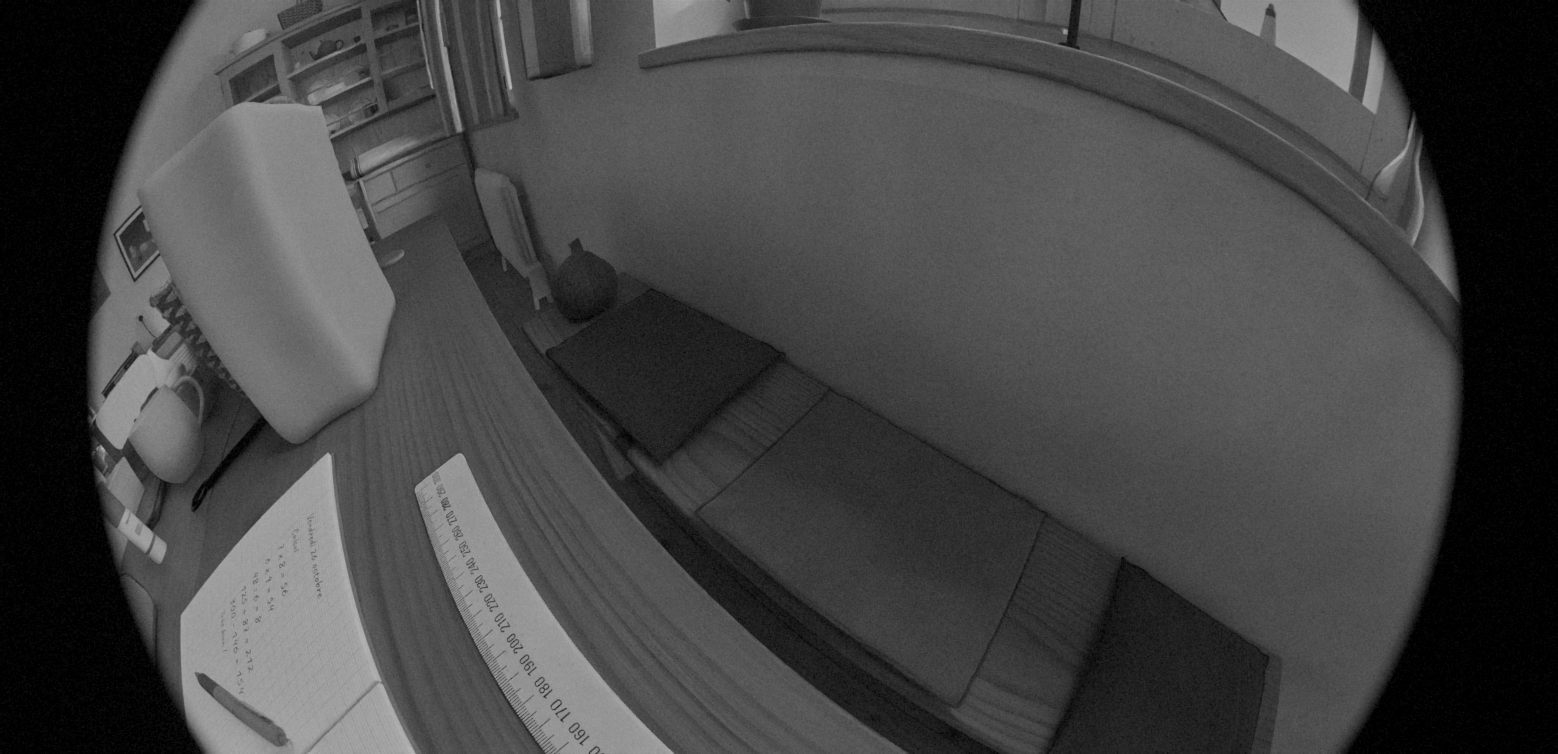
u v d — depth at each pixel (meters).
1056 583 0.356
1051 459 0.399
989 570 0.355
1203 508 0.255
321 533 0.104
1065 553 0.383
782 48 0.339
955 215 0.348
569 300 0.710
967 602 0.331
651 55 0.462
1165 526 0.301
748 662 0.102
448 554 0.116
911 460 0.467
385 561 0.108
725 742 0.082
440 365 0.210
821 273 0.519
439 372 0.205
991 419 0.441
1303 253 0.110
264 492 0.111
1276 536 0.176
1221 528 0.238
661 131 0.579
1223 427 0.218
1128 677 0.225
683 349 0.630
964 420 0.473
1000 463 0.461
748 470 0.474
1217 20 0.130
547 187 1.110
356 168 1.230
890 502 0.423
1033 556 0.387
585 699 0.086
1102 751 0.177
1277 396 0.163
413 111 1.570
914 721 0.543
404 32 1.131
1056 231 0.283
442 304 0.273
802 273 0.544
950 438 0.505
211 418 0.142
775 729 0.086
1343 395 0.098
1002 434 0.438
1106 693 0.222
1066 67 0.187
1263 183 0.120
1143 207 0.213
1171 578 0.308
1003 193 0.301
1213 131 0.128
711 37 0.383
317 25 0.611
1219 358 0.206
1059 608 0.332
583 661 0.096
